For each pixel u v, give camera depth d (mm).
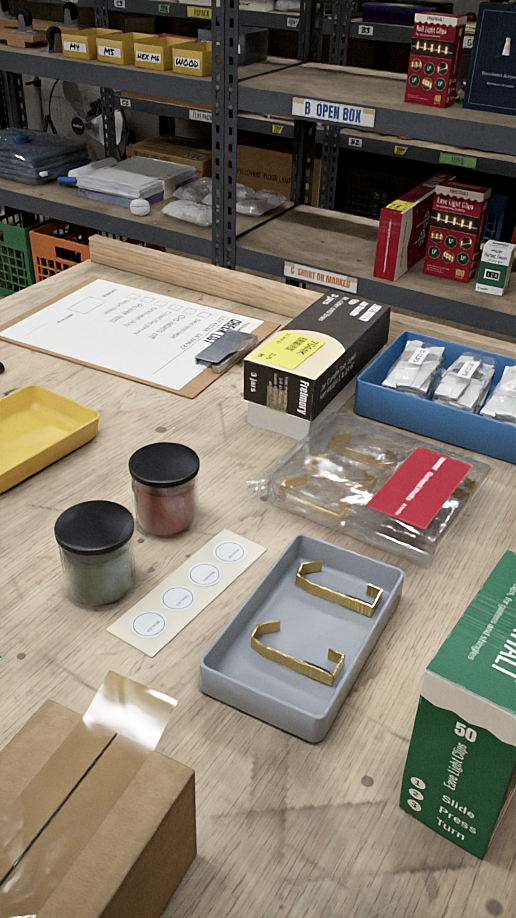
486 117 1845
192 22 4045
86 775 447
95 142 4717
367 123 1924
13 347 1034
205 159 3921
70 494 788
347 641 639
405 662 627
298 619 656
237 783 537
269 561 717
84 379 972
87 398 936
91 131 4694
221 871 489
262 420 889
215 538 738
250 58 2322
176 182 2660
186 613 660
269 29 3862
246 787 535
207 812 520
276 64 2338
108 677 606
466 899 479
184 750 557
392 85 2127
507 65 1828
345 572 699
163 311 1127
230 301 1169
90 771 444
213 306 1153
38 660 618
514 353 982
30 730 464
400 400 882
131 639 636
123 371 984
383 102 1948
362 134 3420
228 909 471
